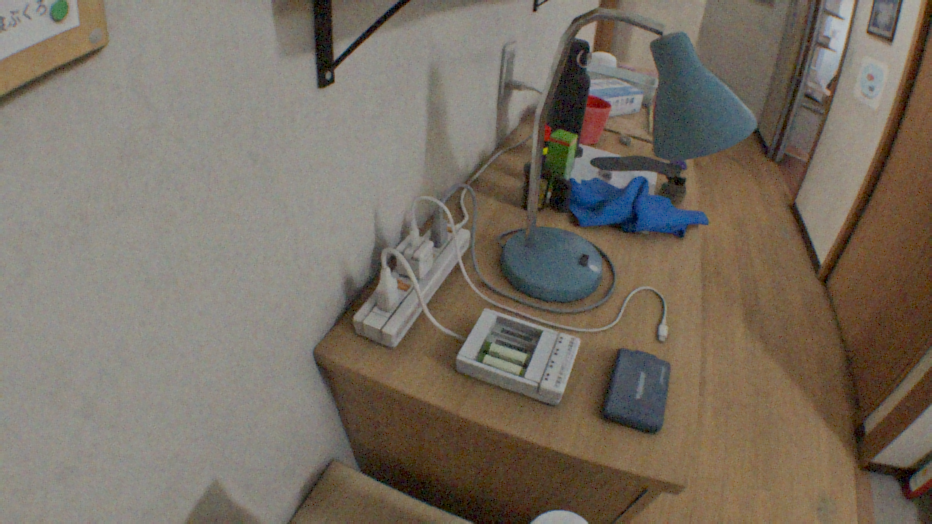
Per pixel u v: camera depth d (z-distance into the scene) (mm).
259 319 382
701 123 385
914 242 1249
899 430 1000
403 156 563
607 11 400
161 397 277
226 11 239
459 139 726
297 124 357
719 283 2050
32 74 119
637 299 585
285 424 463
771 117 3644
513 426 427
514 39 829
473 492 575
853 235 1855
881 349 1352
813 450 1267
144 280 246
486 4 646
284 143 350
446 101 631
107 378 223
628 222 714
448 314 545
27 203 146
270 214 361
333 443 595
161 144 231
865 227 1730
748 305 1928
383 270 475
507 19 756
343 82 397
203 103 254
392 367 475
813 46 2774
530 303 561
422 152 612
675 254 673
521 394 458
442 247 601
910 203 1312
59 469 177
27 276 154
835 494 1096
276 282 394
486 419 432
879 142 1582
